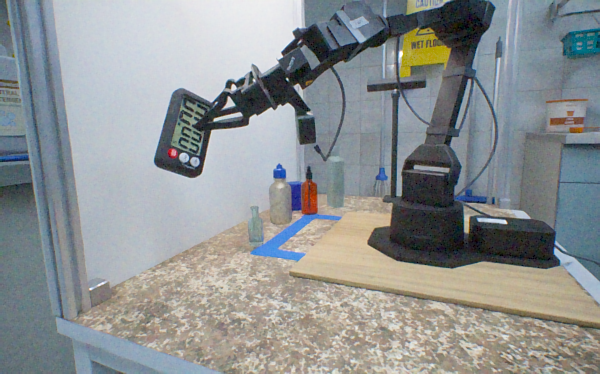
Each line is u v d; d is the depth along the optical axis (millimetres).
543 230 506
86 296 420
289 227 763
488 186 1578
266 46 906
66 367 625
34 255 567
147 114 536
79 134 434
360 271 499
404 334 358
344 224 747
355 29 441
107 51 467
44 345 587
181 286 484
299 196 916
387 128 1956
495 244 525
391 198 994
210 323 388
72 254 408
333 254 570
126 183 504
